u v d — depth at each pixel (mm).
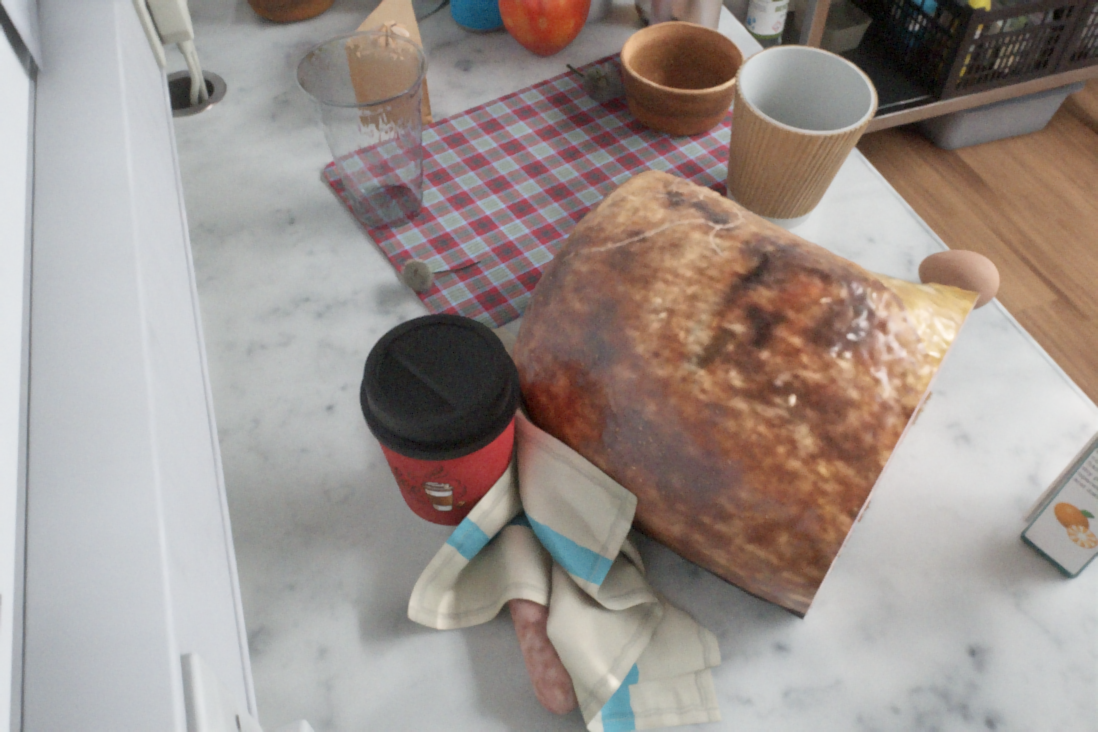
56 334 374
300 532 539
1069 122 2308
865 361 466
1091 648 493
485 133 787
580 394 497
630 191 570
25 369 362
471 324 481
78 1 547
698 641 485
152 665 284
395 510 549
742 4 2242
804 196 673
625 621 486
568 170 754
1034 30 1858
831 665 487
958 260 631
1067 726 467
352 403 601
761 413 456
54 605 297
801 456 450
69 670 283
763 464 451
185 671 295
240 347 633
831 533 445
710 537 465
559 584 487
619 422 480
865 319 477
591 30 902
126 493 325
